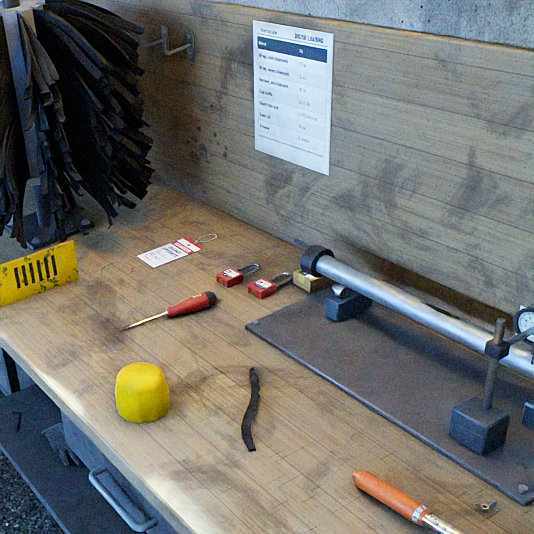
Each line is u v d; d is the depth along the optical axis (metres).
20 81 1.825
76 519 2.137
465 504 1.123
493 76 1.227
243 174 1.872
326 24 1.484
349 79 1.483
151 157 2.214
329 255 1.557
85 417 1.423
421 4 1.335
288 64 1.607
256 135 1.776
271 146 1.744
